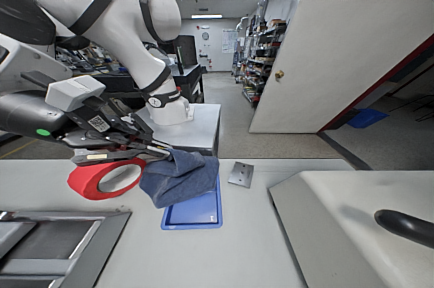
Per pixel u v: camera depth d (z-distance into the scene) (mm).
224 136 1651
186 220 207
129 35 216
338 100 1203
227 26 5185
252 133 1703
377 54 866
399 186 122
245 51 3374
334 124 1646
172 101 366
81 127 139
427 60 2407
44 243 134
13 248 131
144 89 309
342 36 789
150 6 216
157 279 155
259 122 1514
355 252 89
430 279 70
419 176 132
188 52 1631
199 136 364
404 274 72
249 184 253
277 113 1377
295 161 318
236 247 180
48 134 121
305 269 139
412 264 75
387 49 840
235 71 4958
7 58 100
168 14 242
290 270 160
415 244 83
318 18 723
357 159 1268
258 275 157
